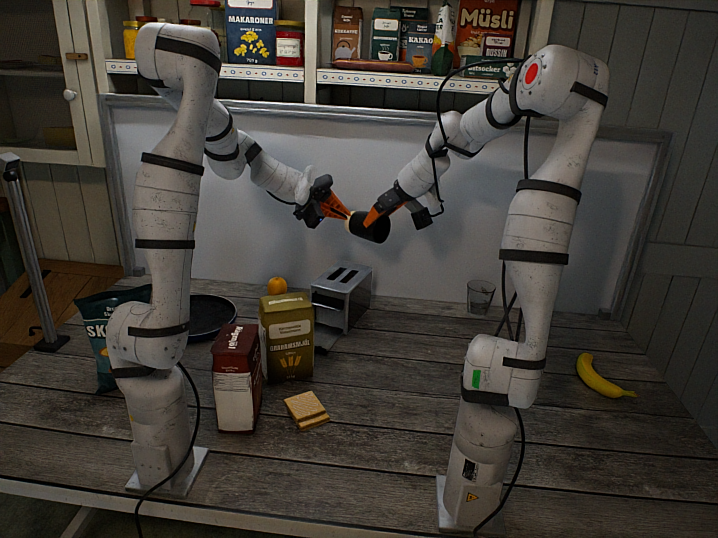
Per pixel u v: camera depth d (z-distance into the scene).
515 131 1.282
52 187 1.878
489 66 1.282
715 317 1.600
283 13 1.544
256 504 0.797
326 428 0.971
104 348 0.980
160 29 0.647
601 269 1.418
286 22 1.280
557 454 0.936
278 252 1.497
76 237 1.960
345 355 1.212
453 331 1.346
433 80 1.289
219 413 0.914
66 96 1.388
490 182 1.345
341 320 1.277
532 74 0.641
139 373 0.709
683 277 1.553
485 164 1.326
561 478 0.880
